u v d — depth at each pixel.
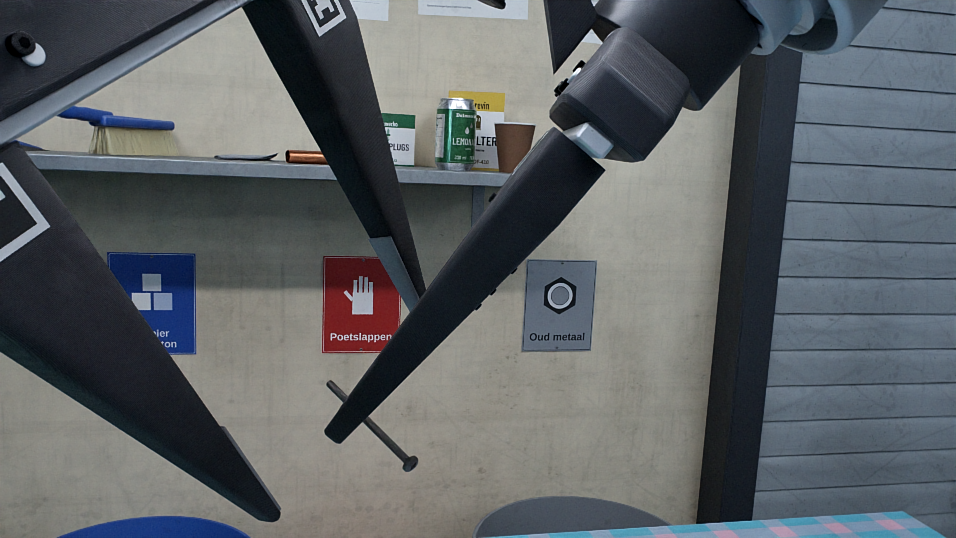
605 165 1.580
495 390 1.609
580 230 1.591
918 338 1.706
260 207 1.452
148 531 1.472
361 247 1.503
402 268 0.316
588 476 1.687
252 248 1.461
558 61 0.267
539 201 0.242
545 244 1.580
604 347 1.645
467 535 1.650
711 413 1.701
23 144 1.336
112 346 0.206
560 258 1.592
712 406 1.697
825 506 1.726
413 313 0.266
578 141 0.215
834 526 1.122
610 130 0.210
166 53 1.376
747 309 1.595
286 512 1.558
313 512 1.570
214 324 1.469
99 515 1.482
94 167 1.133
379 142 0.303
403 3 1.446
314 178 1.201
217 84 1.402
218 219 1.440
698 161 1.621
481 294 0.257
